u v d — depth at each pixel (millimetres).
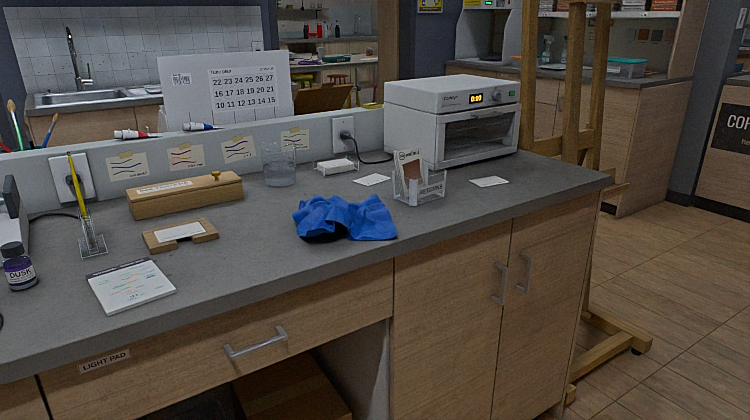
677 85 3126
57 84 2799
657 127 3157
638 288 2452
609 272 2605
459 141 1577
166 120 1296
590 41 3754
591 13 3406
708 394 1777
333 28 8547
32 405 687
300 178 1324
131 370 753
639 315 2237
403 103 1403
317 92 1586
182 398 819
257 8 3278
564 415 1692
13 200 896
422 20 4079
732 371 1888
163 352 773
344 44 8156
